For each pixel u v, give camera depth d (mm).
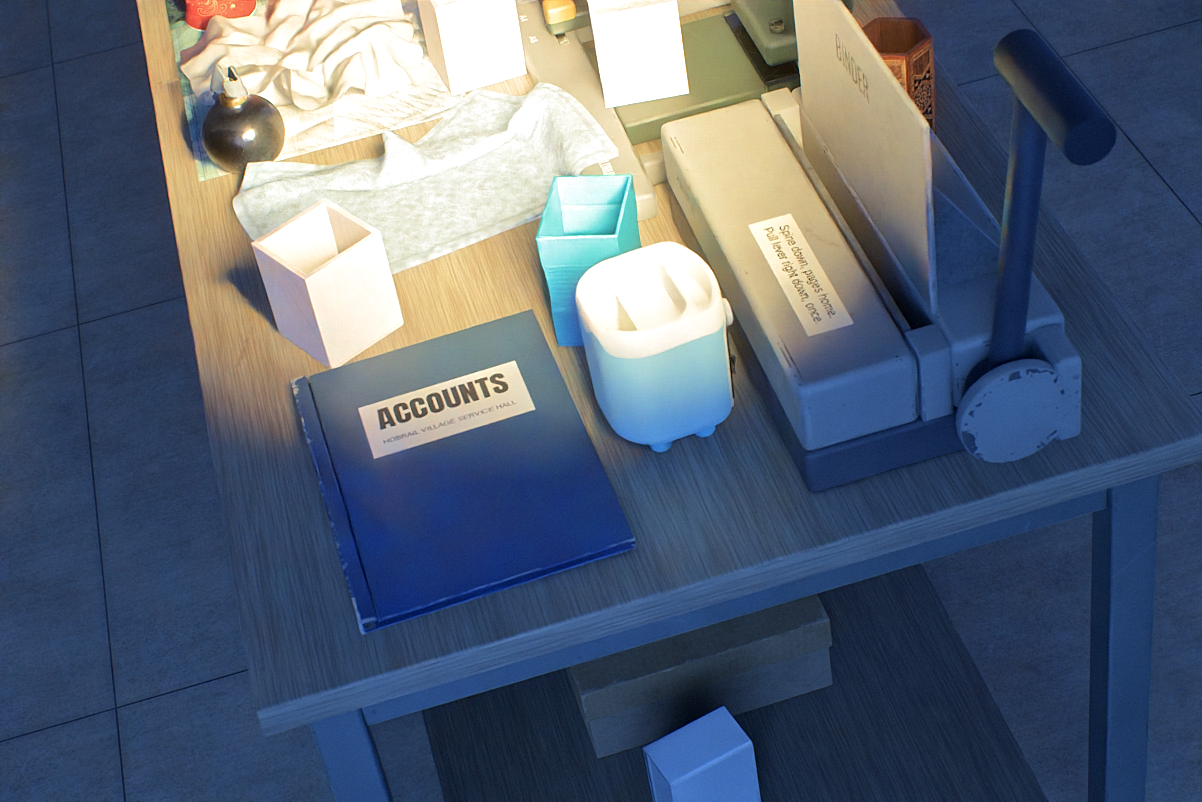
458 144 1983
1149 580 1711
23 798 2478
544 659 1601
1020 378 1496
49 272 3288
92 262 3292
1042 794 1965
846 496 1582
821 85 1694
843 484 1592
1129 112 3190
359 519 1627
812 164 1801
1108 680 1780
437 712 2150
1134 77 3258
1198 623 2419
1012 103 3253
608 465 1646
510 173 1962
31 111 3667
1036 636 2439
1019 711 2360
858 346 1541
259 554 1627
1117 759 1850
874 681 2097
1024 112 1377
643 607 1537
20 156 3560
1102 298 1710
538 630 1526
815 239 1645
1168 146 3112
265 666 1537
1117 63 3293
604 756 2075
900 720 2055
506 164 1974
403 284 1863
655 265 1635
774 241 1650
